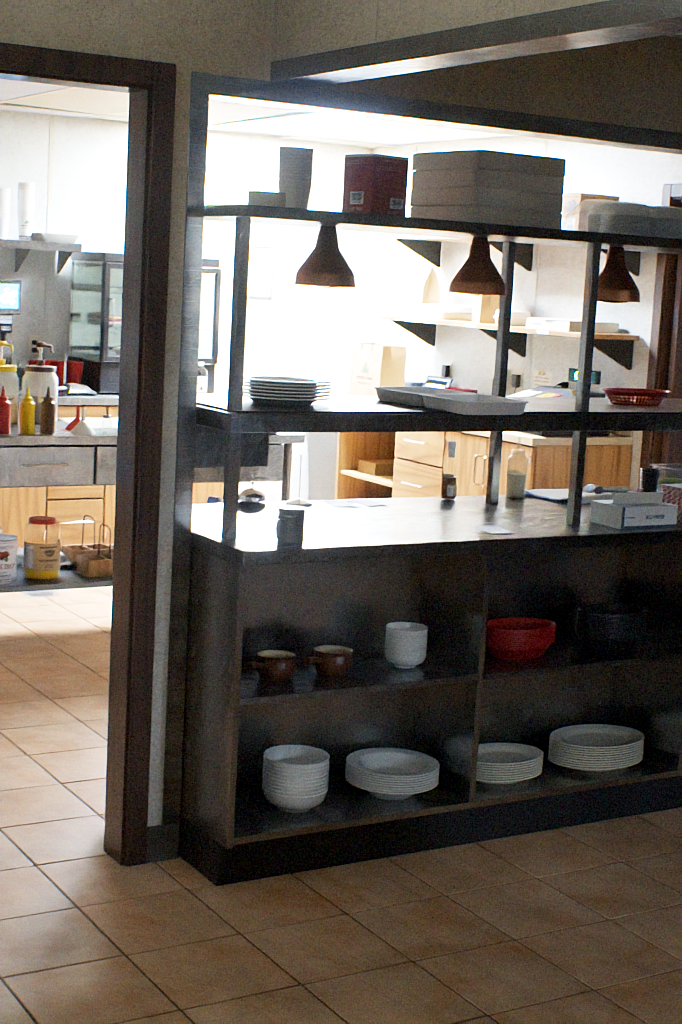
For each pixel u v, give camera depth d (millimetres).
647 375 7493
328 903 4070
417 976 3670
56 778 4936
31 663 6318
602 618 4777
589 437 7471
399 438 8277
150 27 3924
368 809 4387
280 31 4065
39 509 8116
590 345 4609
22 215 8353
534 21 3157
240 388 4044
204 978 3599
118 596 4202
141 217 4001
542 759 4732
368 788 4425
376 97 4278
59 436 6303
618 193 7656
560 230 4446
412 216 4651
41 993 3481
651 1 2863
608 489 5421
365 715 4643
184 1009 3450
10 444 6201
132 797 4215
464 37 3364
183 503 4172
